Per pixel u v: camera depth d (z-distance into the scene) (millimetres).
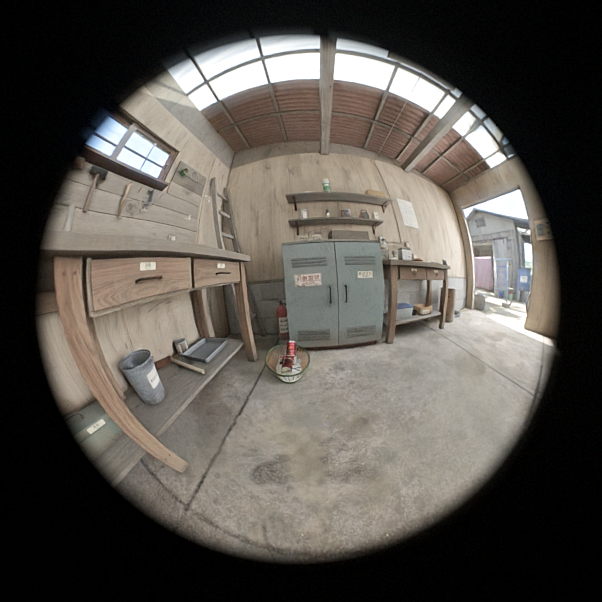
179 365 663
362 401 593
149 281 273
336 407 594
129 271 176
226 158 1199
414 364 741
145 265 247
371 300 1115
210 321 1388
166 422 201
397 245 1409
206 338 1088
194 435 297
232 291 1262
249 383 838
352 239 1055
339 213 1431
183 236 913
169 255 374
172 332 822
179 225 826
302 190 1418
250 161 1375
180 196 707
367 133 747
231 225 1497
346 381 799
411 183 1153
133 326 418
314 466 244
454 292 1048
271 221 1518
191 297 1111
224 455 249
